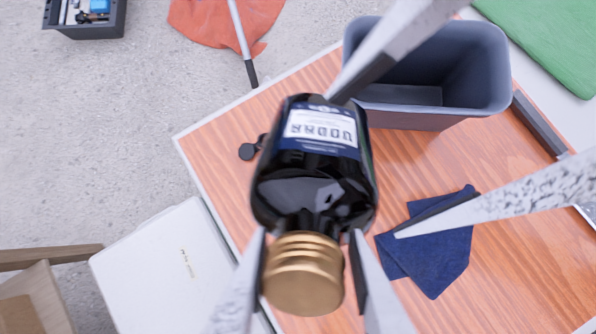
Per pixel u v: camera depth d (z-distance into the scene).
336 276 0.102
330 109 0.186
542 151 0.499
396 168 0.499
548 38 0.532
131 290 0.817
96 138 1.313
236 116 0.526
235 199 0.495
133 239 0.846
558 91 0.525
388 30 0.117
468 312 0.451
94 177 1.276
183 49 1.394
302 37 1.392
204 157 0.512
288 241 0.110
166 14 1.435
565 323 0.445
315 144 0.151
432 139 0.508
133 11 1.443
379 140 0.510
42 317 0.882
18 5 1.467
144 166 1.281
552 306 0.450
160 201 1.248
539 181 0.087
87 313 1.163
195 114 1.325
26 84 1.376
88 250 1.120
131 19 1.434
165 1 1.451
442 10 0.113
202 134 0.520
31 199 1.263
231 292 0.099
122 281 0.823
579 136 0.507
